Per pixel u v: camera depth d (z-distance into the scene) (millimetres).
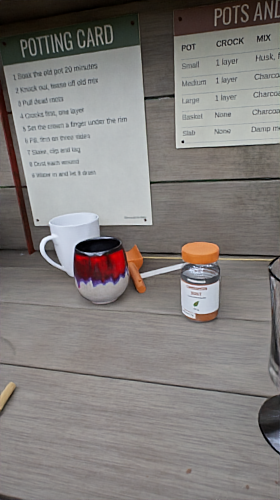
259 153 547
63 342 404
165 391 317
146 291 516
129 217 642
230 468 242
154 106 561
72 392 324
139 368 350
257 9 475
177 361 356
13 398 322
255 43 490
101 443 269
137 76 546
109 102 572
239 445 258
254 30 485
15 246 740
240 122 534
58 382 339
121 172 613
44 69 579
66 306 492
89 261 446
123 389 323
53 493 234
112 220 653
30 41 568
